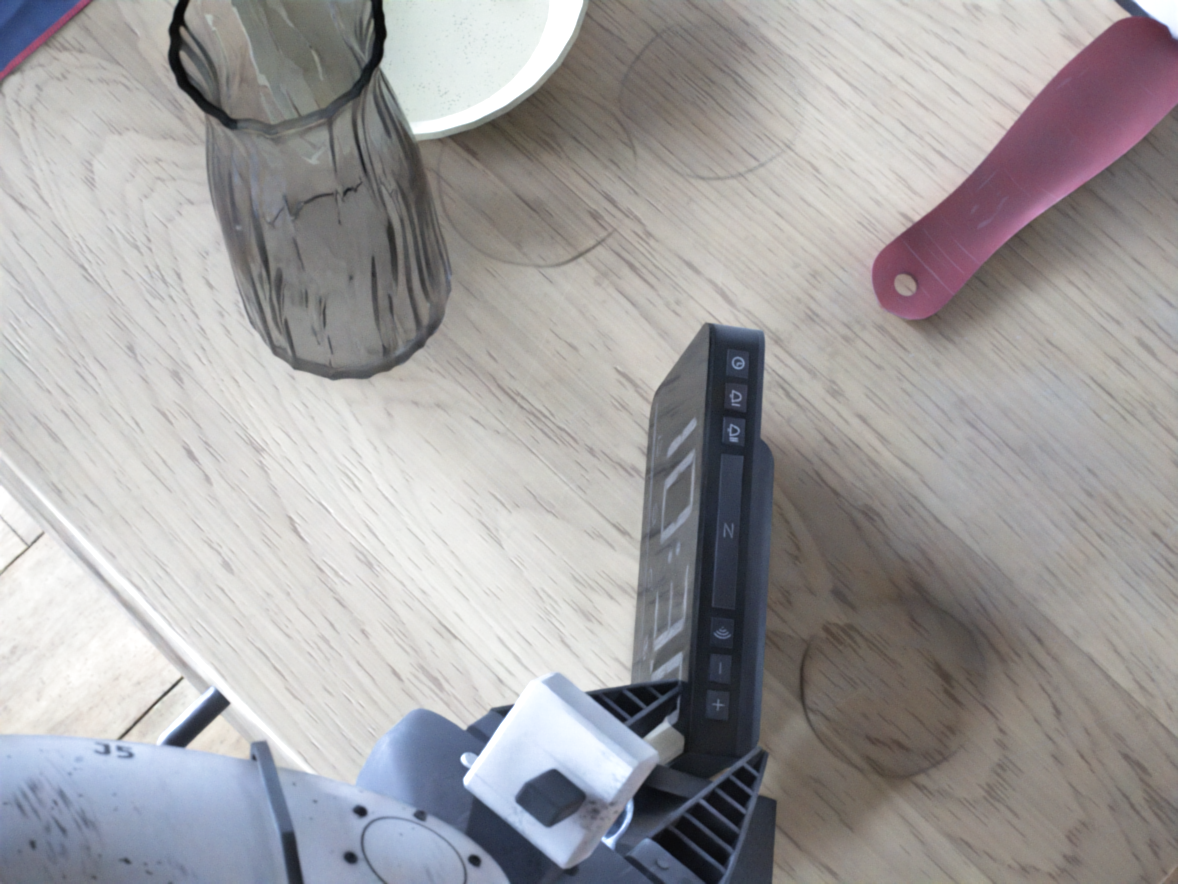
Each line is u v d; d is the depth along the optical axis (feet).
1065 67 2.890
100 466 2.797
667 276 2.868
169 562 2.760
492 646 2.727
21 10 2.989
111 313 2.858
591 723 1.861
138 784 1.582
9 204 2.905
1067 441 2.799
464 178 2.910
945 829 2.656
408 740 2.122
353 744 2.692
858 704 2.703
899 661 2.718
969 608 2.737
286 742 2.693
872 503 2.777
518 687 2.711
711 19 2.977
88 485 2.790
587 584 2.749
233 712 3.264
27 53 2.969
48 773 1.548
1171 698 2.701
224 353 2.841
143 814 1.559
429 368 2.833
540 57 2.915
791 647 2.724
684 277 2.867
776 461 2.794
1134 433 2.802
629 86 2.948
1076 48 2.964
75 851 1.503
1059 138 2.900
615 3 2.985
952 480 2.785
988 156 2.866
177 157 2.923
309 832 1.624
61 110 2.946
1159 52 2.925
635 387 2.824
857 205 2.896
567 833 1.872
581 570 2.754
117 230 2.893
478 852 1.708
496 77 2.932
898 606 2.738
